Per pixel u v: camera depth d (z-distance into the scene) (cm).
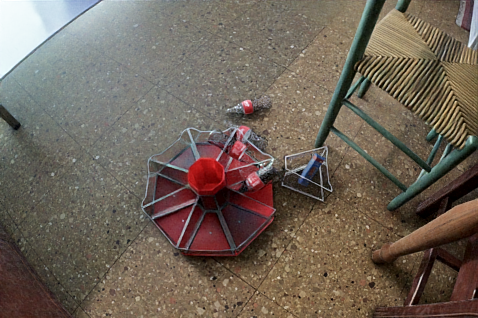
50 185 95.1
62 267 81.0
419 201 92.0
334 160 100.1
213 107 111.3
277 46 128.6
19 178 96.2
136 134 105.6
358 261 83.0
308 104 112.1
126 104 112.6
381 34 68.7
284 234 87.7
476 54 67.5
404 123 108.2
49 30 105.2
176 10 144.1
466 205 43.5
